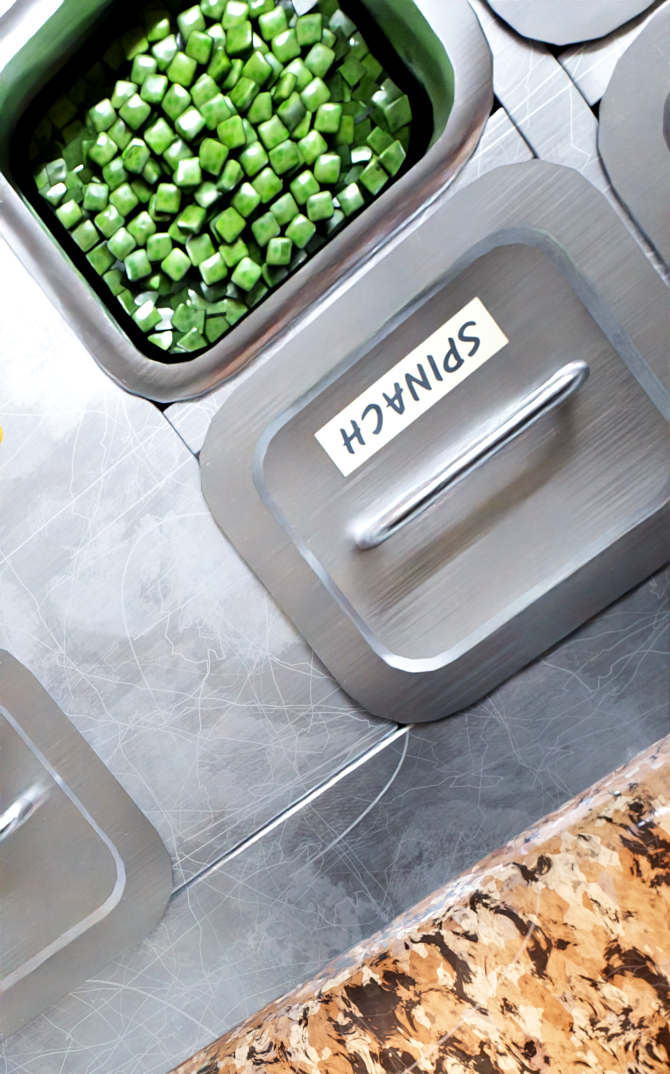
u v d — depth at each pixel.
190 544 0.551
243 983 0.598
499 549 0.533
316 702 0.559
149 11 0.532
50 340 0.540
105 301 0.596
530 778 0.551
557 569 0.530
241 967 0.596
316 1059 0.311
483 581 0.538
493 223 0.497
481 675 0.540
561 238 0.494
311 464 0.538
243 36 0.524
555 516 0.527
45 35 0.516
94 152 0.548
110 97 0.550
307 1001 0.318
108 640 0.568
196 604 0.557
